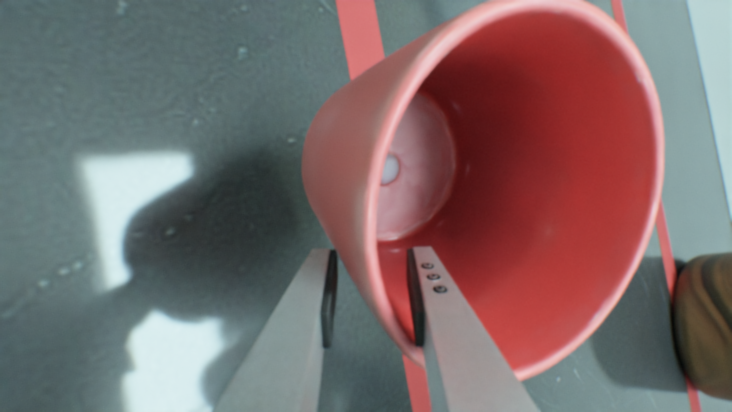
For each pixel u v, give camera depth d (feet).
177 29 0.746
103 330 0.628
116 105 0.675
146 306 0.665
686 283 1.843
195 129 0.744
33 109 0.610
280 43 0.866
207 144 0.753
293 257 0.825
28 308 0.580
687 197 2.164
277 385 0.273
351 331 0.881
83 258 0.624
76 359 0.604
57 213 0.612
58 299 0.601
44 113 0.617
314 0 0.929
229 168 0.772
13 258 0.577
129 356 0.643
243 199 0.780
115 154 0.666
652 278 1.789
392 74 0.355
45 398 0.578
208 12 0.784
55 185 0.615
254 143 0.806
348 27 0.976
